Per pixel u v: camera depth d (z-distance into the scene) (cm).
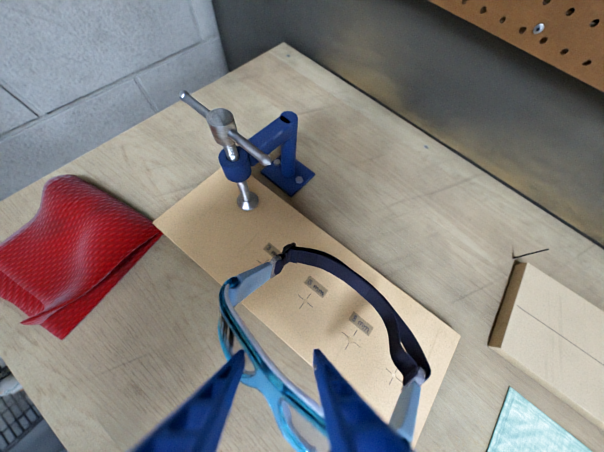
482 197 38.2
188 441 6.6
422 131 43.3
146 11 46.9
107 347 24.6
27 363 23.3
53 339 24.3
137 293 26.9
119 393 23.2
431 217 35.5
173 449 6.5
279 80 44.2
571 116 29.0
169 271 28.3
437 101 38.0
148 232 28.2
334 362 24.6
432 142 42.0
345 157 38.4
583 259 35.5
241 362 11.9
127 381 23.6
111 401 22.8
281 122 25.1
